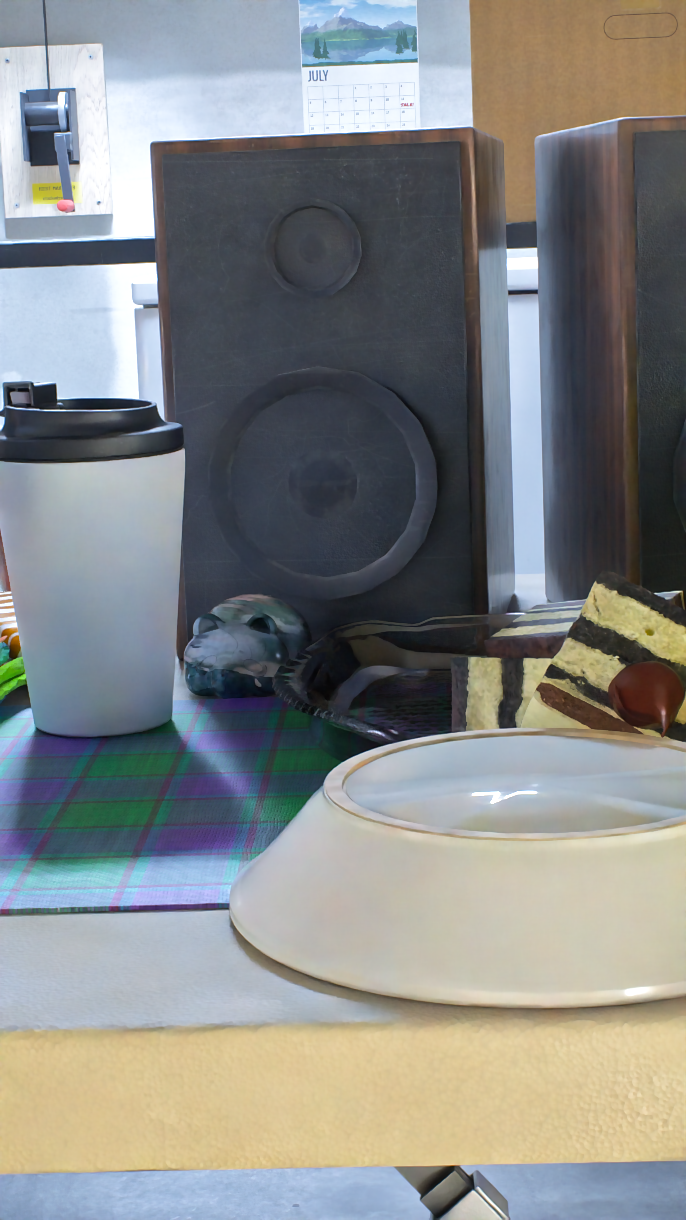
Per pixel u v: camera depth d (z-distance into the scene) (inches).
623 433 40.95
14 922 27.48
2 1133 23.91
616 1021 23.47
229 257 41.89
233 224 41.77
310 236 41.57
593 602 30.82
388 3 202.86
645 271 40.30
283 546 42.76
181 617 43.44
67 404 38.25
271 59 204.29
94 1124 23.85
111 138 206.15
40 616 36.55
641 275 40.30
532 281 179.31
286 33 203.82
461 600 42.44
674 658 30.49
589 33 100.85
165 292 42.31
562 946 24.00
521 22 100.99
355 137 41.26
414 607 42.60
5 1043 23.75
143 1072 23.72
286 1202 85.24
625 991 23.73
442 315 41.51
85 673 36.57
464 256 41.37
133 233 207.64
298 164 41.39
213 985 24.90
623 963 23.92
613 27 100.73
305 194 41.47
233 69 204.59
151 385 182.21
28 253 99.84
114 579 36.20
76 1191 86.97
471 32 101.26
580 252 43.55
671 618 30.74
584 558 44.83
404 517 42.31
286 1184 86.84
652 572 41.29
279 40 203.96
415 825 25.31
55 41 204.77
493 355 44.61
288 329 41.98
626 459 41.00
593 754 28.46
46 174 206.20
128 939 26.64
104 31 204.44
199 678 39.91
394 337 41.71
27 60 204.41
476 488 42.13
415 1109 23.67
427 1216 83.57
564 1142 23.67
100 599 36.23
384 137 41.18
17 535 36.39
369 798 26.70
